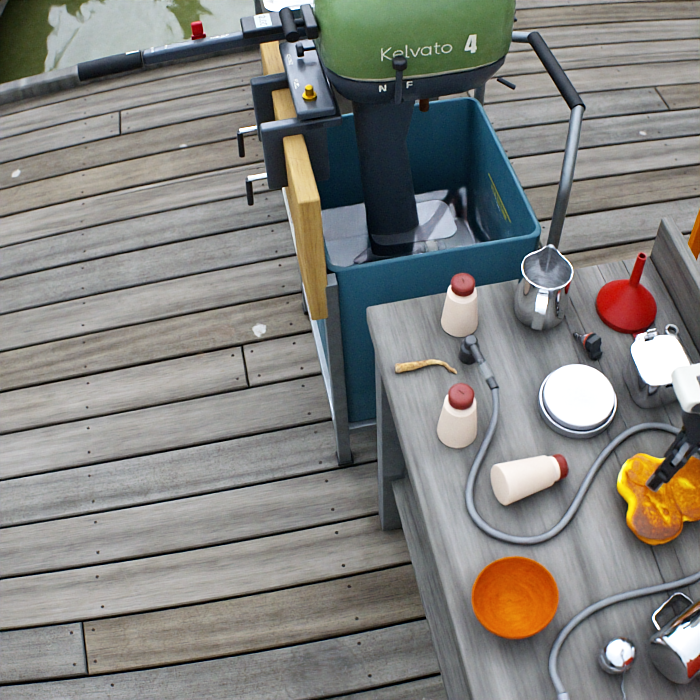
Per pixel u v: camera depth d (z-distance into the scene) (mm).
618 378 1418
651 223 2698
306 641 1987
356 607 2024
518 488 1256
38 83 3164
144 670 1938
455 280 1406
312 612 2020
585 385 1376
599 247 2652
